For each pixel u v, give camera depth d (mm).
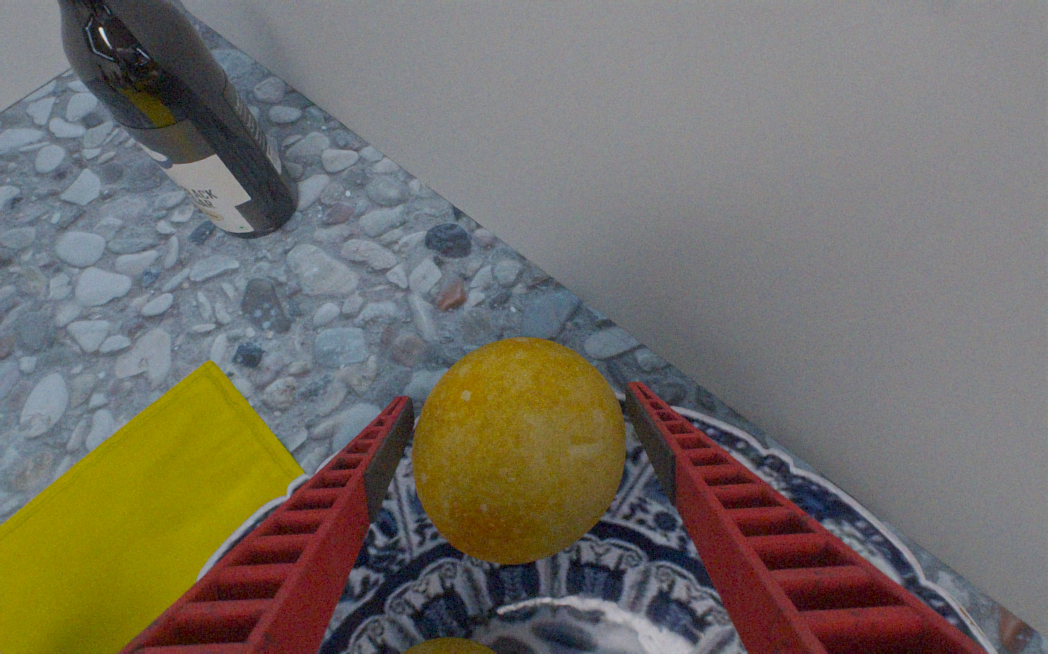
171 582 297
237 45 472
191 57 281
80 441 334
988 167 132
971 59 119
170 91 280
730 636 253
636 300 305
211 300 371
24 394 350
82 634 288
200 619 82
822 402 251
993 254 147
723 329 265
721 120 177
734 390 301
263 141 351
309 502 117
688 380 328
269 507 235
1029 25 109
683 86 178
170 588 295
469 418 156
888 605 77
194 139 305
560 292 358
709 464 124
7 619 294
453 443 155
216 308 368
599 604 268
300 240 388
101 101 282
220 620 82
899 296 178
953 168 138
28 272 390
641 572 266
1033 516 209
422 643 236
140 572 300
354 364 345
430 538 265
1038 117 118
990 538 238
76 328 368
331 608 101
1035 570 232
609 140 222
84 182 422
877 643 73
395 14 265
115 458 328
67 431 337
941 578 277
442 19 242
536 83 228
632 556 267
